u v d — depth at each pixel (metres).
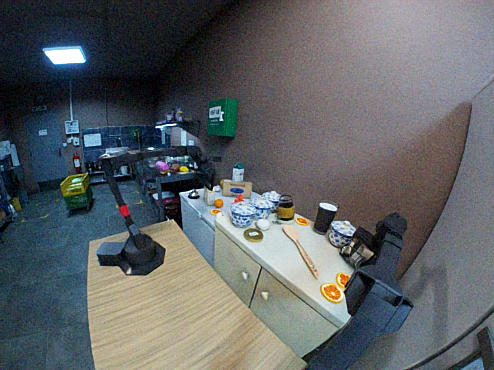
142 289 0.469
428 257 0.351
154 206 2.286
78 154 3.205
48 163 2.758
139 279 0.505
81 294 1.001
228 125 1.372
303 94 0.845
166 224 0.857
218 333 0.366
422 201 0.452
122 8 0.916
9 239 1.214
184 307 0.433
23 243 1.263
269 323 0.529
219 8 1.123
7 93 1.454
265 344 0.338
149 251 0.565
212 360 0.295
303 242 0.583
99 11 0.846
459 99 0.217
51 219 1.886
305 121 0.886
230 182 1.119
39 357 0.413
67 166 3.110
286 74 0.892
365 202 0.693
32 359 0.372
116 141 3.635
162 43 1.836
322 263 0.474
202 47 1.584
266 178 1.251
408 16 0.229
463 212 0.213
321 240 0.597
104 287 0.440
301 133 0.928
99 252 0.525
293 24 0.712
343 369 0.108
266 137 1.166
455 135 0.278
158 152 0.517
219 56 1.380
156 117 3.851
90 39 1.292
